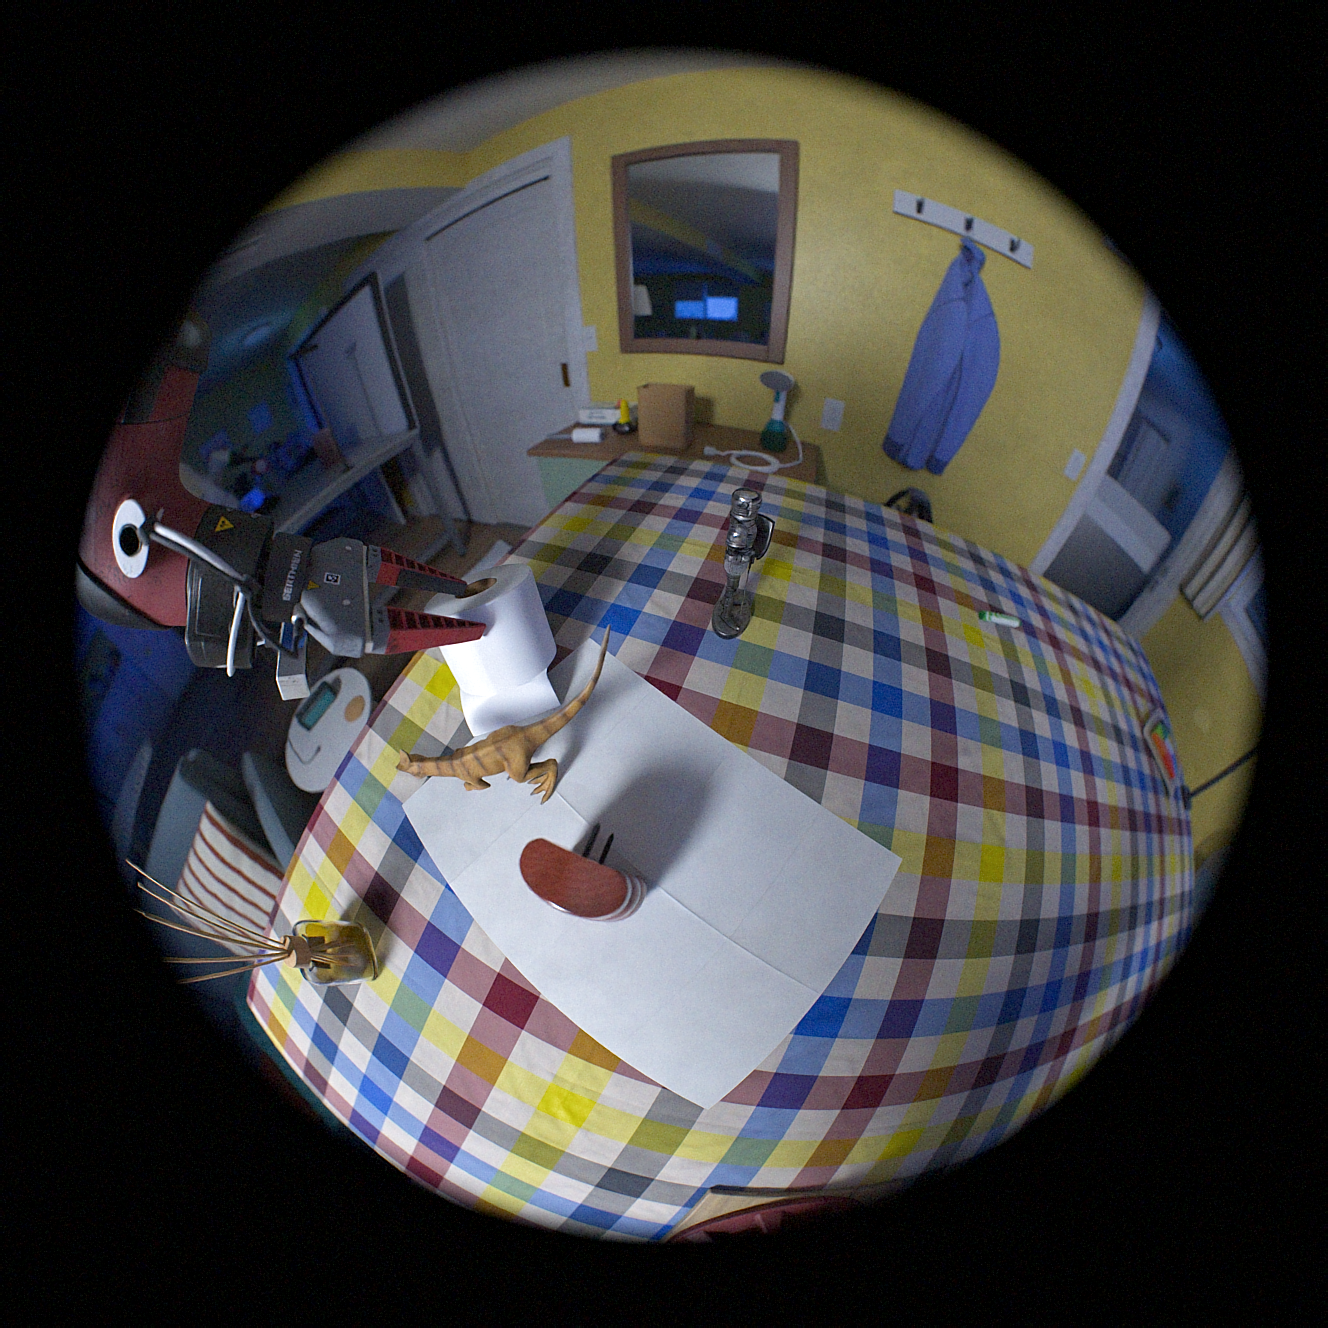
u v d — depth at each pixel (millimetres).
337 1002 118
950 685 363
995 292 369
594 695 367
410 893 223
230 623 97
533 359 1224
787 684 373
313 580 155
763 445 1047
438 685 372
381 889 219
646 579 476
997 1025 99
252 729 1158
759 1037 160
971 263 319
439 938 202
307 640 186
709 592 459
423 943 195
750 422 1142
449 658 300
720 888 249
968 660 386
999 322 439
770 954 209
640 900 210
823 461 1142
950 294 427
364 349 954
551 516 587
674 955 213
